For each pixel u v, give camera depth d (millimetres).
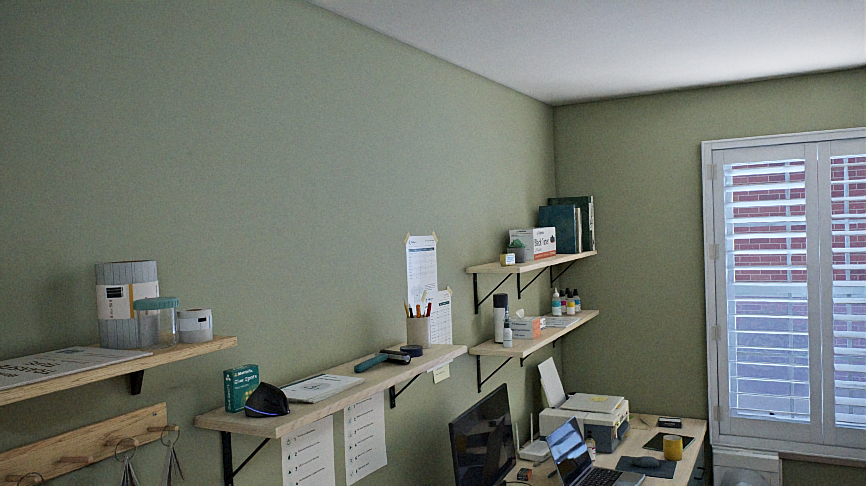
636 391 3592
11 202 1111
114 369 1025
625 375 3615
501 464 2447
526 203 3313
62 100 1193
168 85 1399
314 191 1825
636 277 3559
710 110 3342
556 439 2633
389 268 2161
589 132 3634
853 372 3046
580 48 2455
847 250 3045
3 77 1103
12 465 1087
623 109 3542
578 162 3672
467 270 2661
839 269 3050
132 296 1170
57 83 1185
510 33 2216
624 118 3542
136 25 1333
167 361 1112
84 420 1218
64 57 1198
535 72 2830
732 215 3441
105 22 1272
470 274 2712
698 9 2040
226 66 1546
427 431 2366
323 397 1534
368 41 2078
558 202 3533
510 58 2563
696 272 3415
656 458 2905
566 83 3094
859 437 3077
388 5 1878
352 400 1563
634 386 3595
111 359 1050
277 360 1680
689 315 3443
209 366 1483
